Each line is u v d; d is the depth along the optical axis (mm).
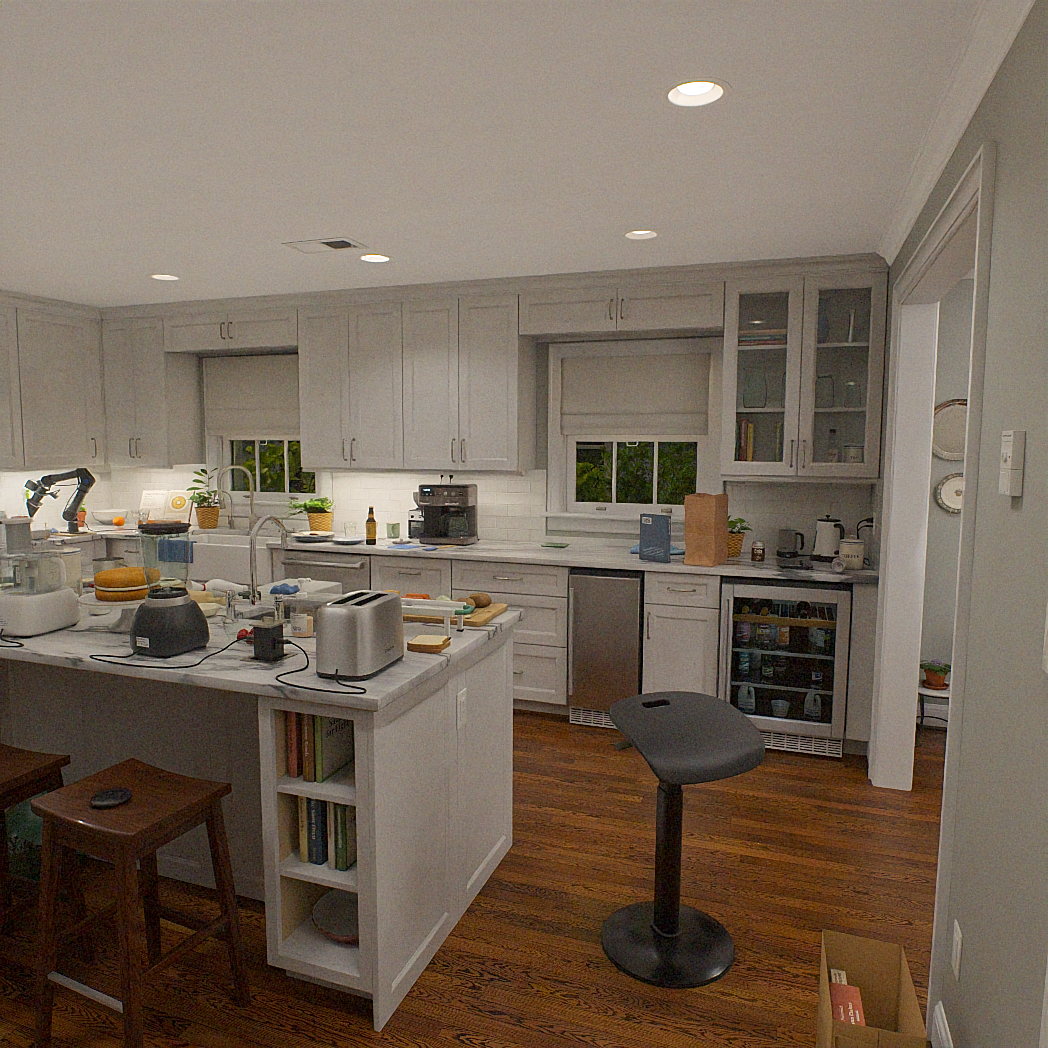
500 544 4653
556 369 4630
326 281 4440
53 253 3763
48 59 1835
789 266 3847
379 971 1966
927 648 4101
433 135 2310
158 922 2187
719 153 2441
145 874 2136
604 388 4495
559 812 3181
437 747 2271
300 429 4905
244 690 1984
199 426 5559
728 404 4014
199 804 1887
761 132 2271
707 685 3895
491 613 2692
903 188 2732
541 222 3229
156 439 5316
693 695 2409
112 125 2229
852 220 3162
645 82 1959
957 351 3926
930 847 2901
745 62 1850
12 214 3107
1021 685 1385
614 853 2862
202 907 2509
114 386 5400
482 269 4120
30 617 2386
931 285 2815
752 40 1747
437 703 2260
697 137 2314
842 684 3639
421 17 1660
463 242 3560
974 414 1769
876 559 3728
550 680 4187
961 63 1809
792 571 3718
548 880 2683
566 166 2568
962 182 1933
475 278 4348
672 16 1651
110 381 5399
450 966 2235
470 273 4219
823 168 2565
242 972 2052
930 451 3235
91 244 3593
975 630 1744
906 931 2397
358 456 4782
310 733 2043
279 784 2043
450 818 2359
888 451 3349
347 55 1826
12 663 2856
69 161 2517
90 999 1809
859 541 3750
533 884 2658
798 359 3880
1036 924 1242
